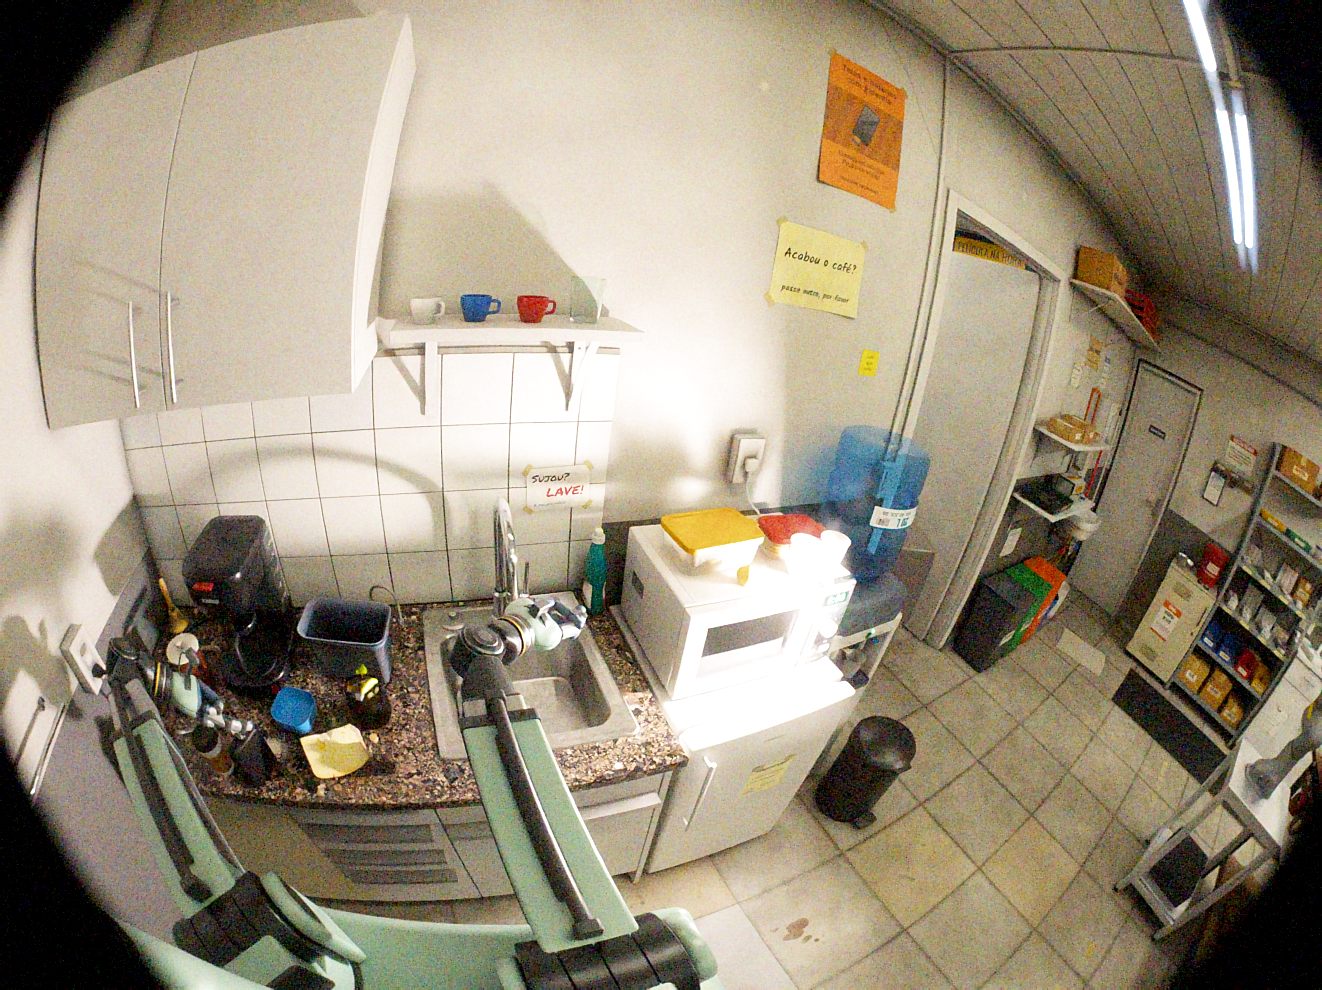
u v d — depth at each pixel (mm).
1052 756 1747
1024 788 1596
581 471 1191
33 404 262
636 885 1264
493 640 591
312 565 985
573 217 943
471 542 1150
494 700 459
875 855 1394
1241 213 652
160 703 551
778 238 1144
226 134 357
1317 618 908
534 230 923
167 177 326
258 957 128
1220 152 512
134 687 290
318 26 342
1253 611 1500
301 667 846
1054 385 2053
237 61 298
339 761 650
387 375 912
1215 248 1093
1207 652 1743
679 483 1332
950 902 1127
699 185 1012
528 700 1158
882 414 1543
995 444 2191
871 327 1378
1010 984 685
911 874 1287
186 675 432
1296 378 1161
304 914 200
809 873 1339
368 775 680
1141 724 1800
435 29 612
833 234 1197
